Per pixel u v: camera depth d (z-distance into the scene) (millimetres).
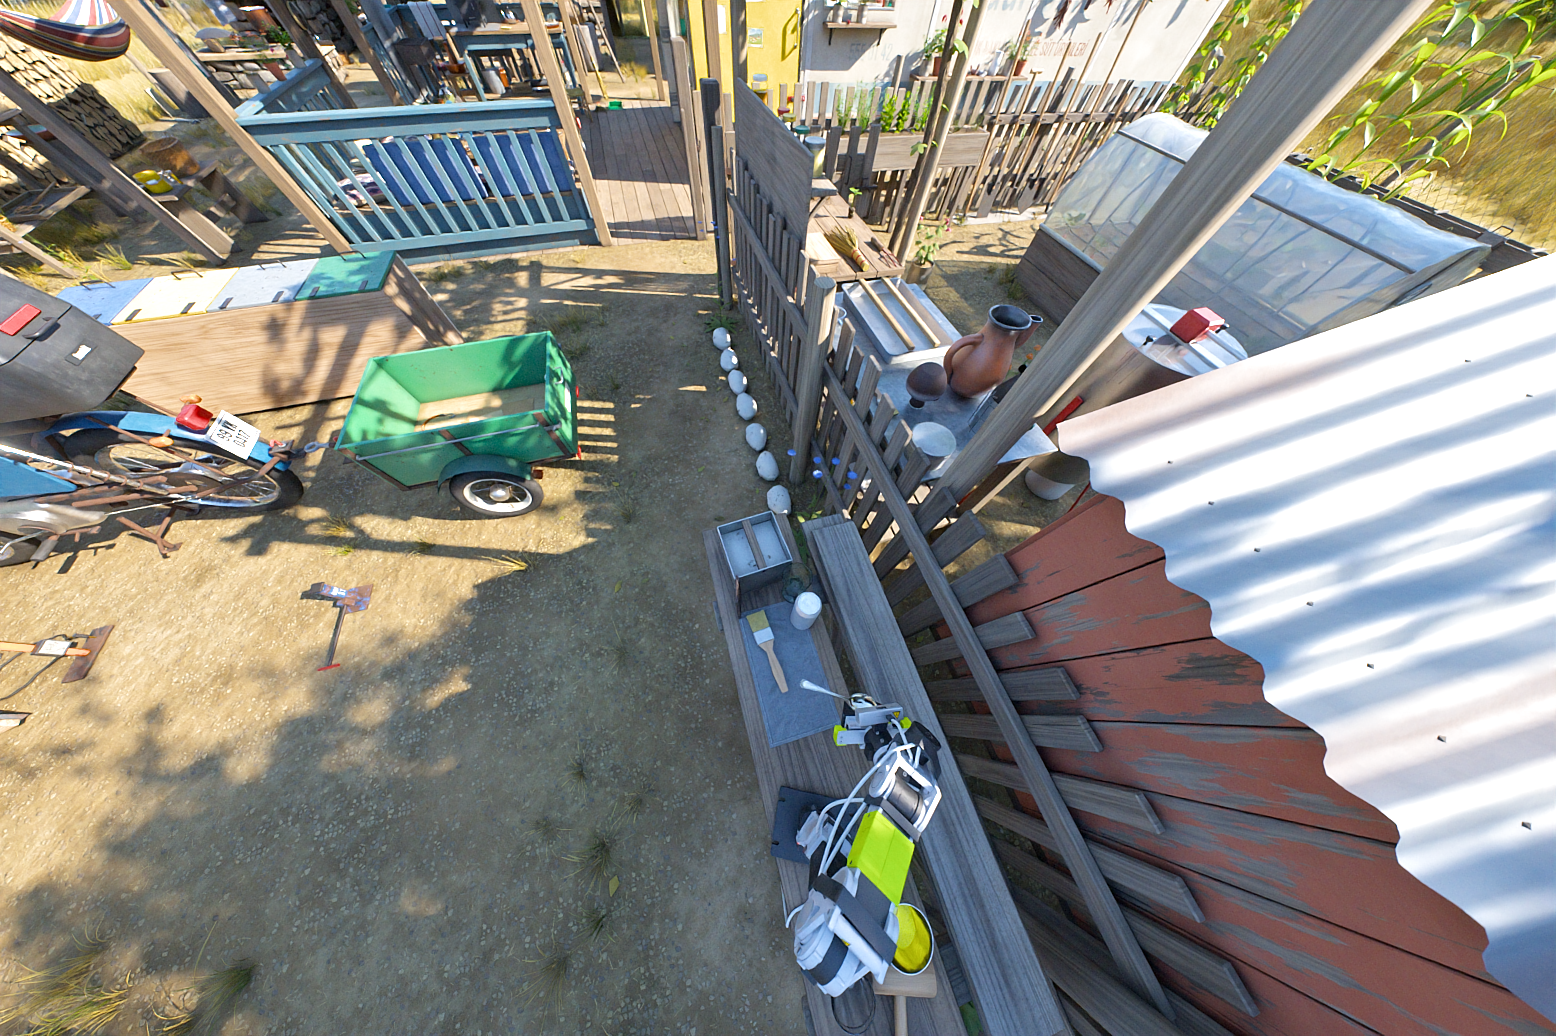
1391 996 382
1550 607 362
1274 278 3033
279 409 2237
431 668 1541
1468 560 389
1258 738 448
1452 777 319
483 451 1592
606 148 4541
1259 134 348
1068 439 543
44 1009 1038
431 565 1767
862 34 3427
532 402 1903
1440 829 309
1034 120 3290
